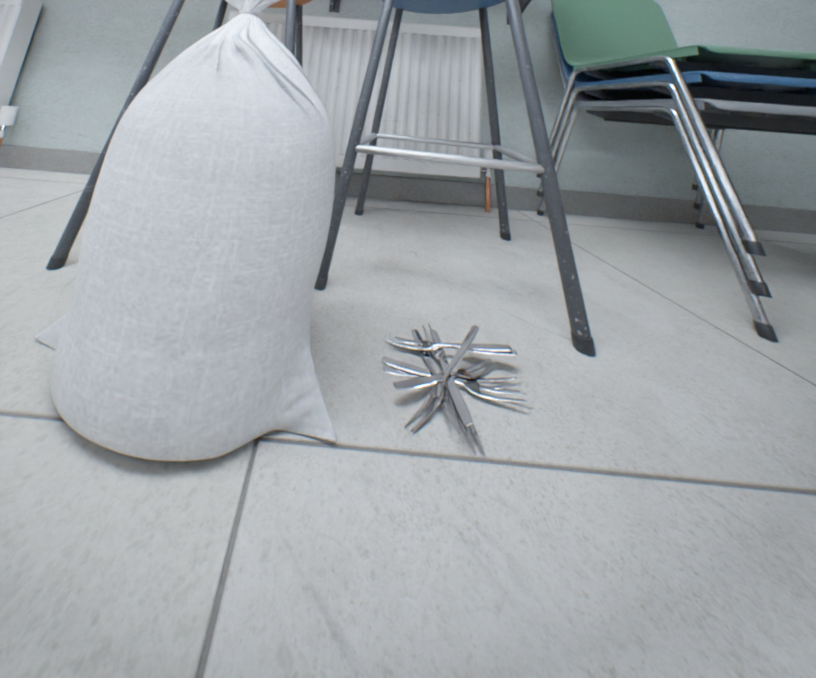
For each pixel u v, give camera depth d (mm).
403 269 574
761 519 239
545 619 183
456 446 275
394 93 996
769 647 179
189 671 158
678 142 1056
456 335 413
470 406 314
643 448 285
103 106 1089
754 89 750
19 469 235
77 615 172
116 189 305
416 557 205
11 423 266
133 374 249
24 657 158
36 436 258
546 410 316
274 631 172
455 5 817
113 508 217
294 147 309
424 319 440
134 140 319
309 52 1025
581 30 1057
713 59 737
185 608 177
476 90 997
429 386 333
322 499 231
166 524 211
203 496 227
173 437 239
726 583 203
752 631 185
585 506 239
